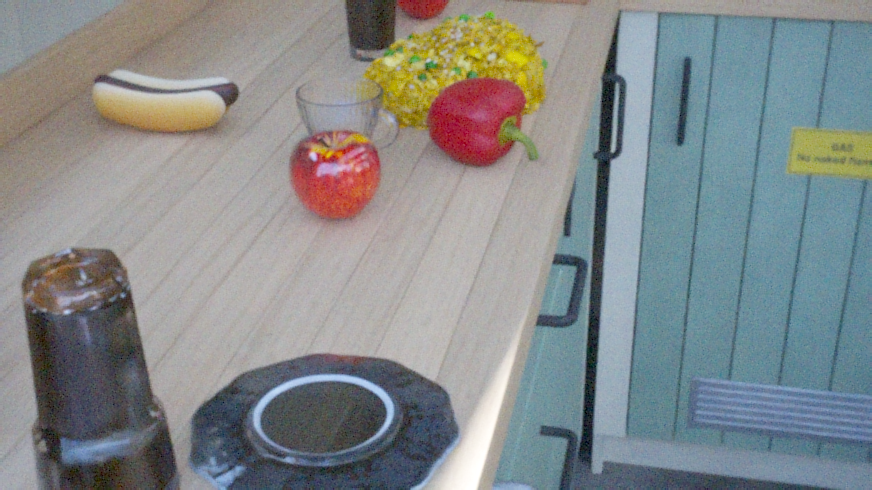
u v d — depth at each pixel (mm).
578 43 1394
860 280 1802
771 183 1762
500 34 1177
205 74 1302
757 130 1730
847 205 1753
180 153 1093
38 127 1158
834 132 1707
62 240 930
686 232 1827
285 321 813
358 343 786
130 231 944
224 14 1523
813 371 1890
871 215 1752
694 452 2079
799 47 1663
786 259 1812
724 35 1678
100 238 933
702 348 1913
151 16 1395
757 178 1763
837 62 1661
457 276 870
